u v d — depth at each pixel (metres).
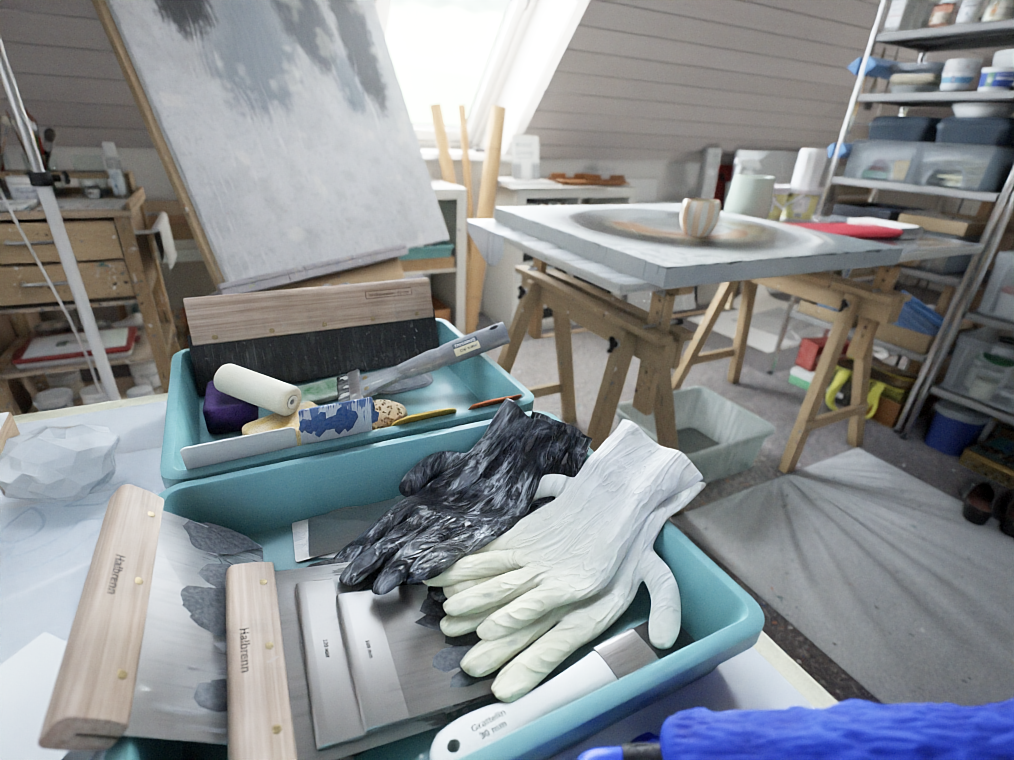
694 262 1.049
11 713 0.295
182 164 1.231
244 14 1.399
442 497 0.484
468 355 0.673
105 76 1.849
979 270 1.788
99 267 1.575
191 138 1.254
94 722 0.235
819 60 2.946
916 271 1.959
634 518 0.409
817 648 1.205
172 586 0.338
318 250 1.512
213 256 1.288
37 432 0.475
